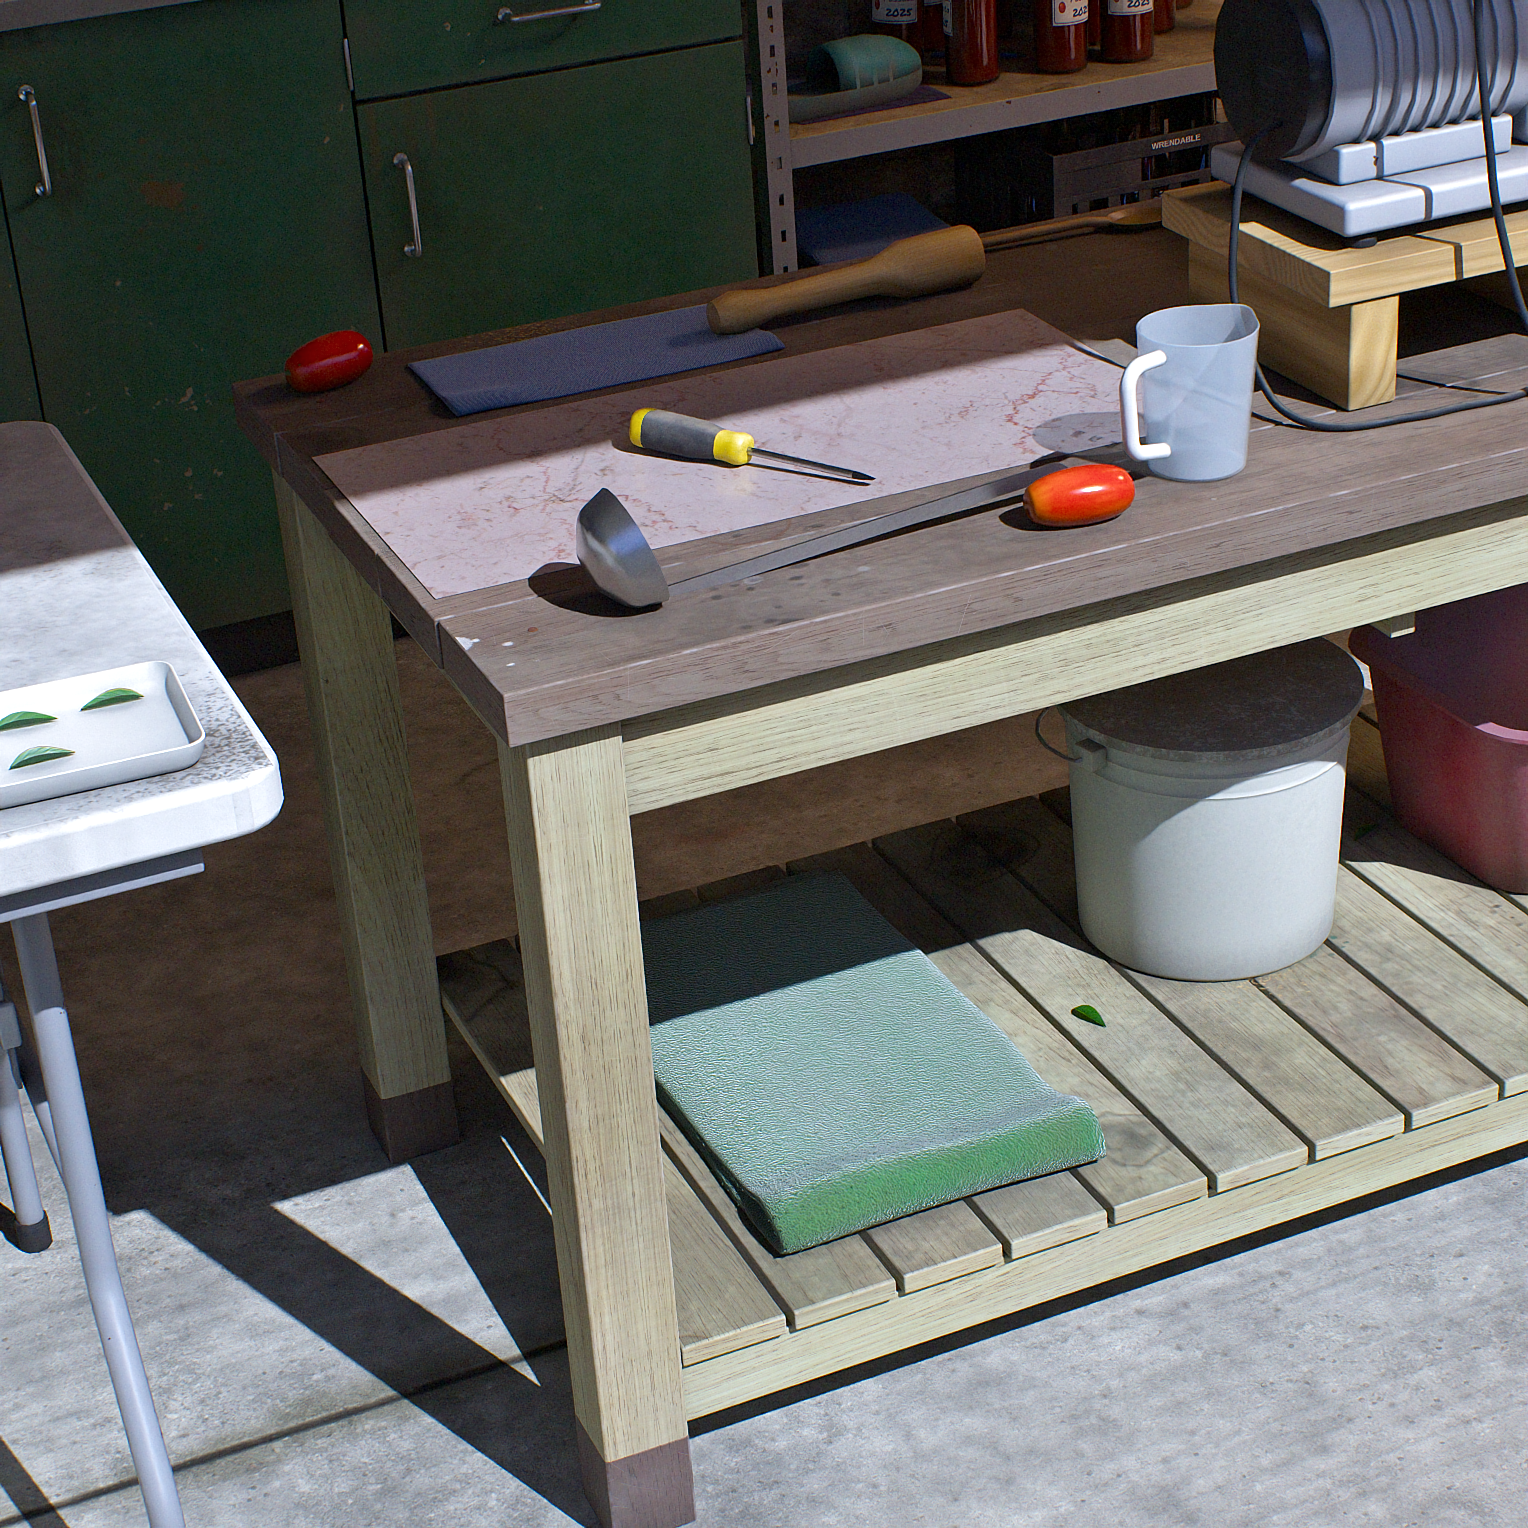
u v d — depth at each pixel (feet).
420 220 11.792
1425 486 7.243
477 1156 9.285
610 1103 7.092
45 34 10.921
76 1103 6.922
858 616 6.736
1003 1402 8.093
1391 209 7.475
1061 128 15.040
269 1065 9.826
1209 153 14.015
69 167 11.153
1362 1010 8.682
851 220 14.105
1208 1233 8.123
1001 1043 8.508
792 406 7.883
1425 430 7.460
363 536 7.294
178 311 11.546
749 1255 7.823
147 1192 9.227
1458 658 9.684
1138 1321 8.362
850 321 8.464
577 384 8.127
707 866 10.822
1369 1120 8.188
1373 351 7.545
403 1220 9.011
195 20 11.119
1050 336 8.237
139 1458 7.112
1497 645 9.737
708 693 6.658
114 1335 7.138
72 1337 8.607
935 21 14.114
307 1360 8.444
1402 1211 8.734
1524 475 7.355
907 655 6.953
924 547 7.013
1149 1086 8.403
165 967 10.431
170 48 11.124
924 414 7.770
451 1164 9.256
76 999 10.277
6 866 6.035
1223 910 8.724
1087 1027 8.692
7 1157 8.834
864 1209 7.823
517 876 6.941
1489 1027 8.560
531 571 7.026
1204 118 14.821
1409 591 7.487
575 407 7.980
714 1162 8.177
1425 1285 8.423
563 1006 6.924
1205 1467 7.811
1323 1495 7.689
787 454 7.582
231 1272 8.834
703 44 12.010
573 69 11.794
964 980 8.965
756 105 12.951
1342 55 7.342
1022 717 11.718
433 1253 8.854
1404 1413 7.949
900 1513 7.730
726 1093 8.383
